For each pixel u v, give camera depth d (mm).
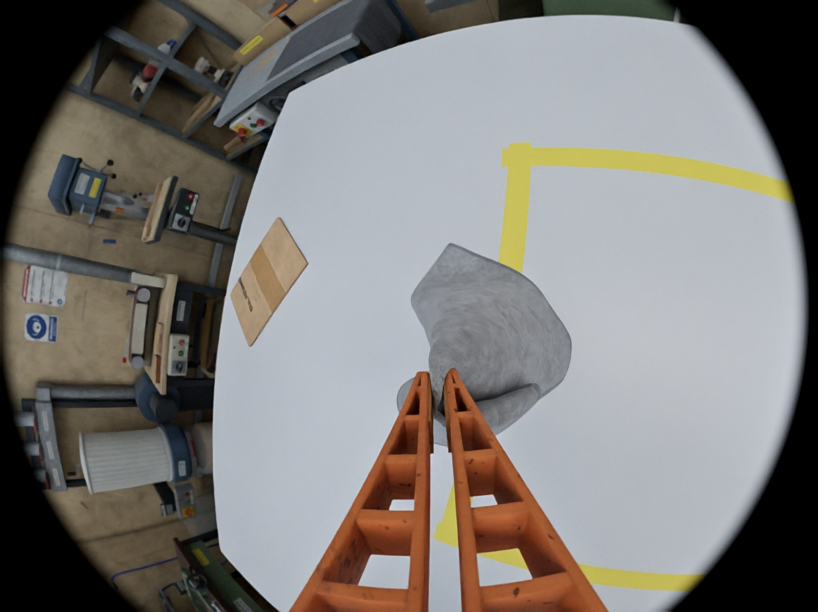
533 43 291
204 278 1783
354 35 545
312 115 506
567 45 265
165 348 1180
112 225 1139
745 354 150
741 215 158
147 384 1279
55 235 819
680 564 134
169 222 1045
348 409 363
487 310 153
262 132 1078
